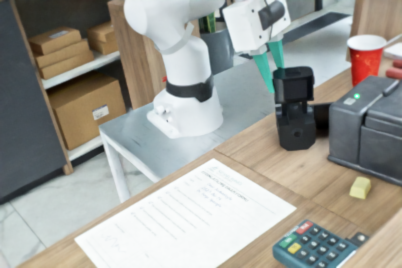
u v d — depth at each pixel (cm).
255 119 120.0
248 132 94.8
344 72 112.2
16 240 186.5
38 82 194.7
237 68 149.2
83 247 72.4
